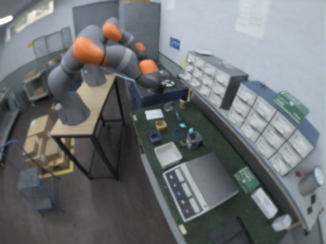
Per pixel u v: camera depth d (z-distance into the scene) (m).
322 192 0.277
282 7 0.312
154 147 0.884
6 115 1.794
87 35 0.449
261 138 0.505
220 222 0.544
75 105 0.836
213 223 0.543
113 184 1.444
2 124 1.558
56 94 0.690
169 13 1.238
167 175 0.694
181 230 0.520
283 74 0.477
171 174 0.692
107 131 2.055
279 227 0.420
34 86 2.465
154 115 1.108
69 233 0.888
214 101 0.750
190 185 0.627
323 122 0.318
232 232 0.494
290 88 0.462
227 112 0.714
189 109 1.212
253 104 0.512
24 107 2.267
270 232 0.448
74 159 1.089
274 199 0.617
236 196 0.648
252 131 0.546
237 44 0.673
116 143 1.900
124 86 3.140
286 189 0.377
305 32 0.274
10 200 0.727
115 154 1.760
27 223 0.669
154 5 1.306
